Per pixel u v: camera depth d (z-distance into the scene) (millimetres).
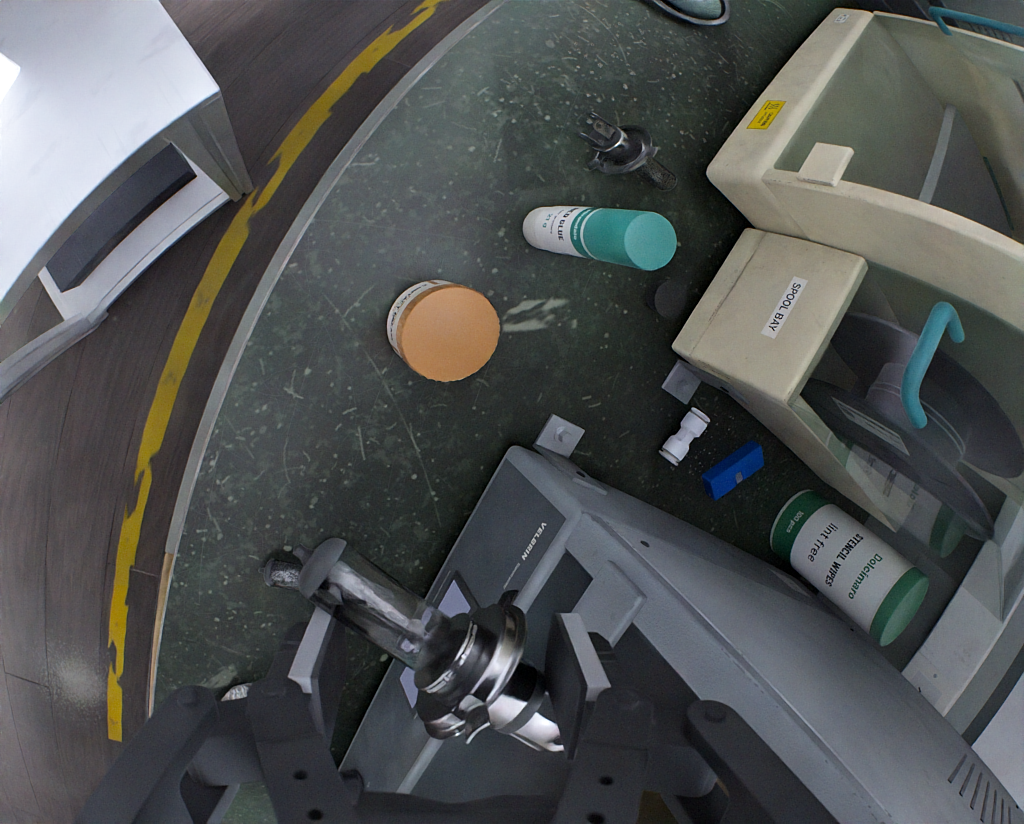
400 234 253
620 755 91
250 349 253
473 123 223
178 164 431
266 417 280
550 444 375
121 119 108
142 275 672
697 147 277
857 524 494
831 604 719
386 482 341
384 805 82
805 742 170
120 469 864
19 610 842
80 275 461
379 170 222
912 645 607
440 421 333
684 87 240
